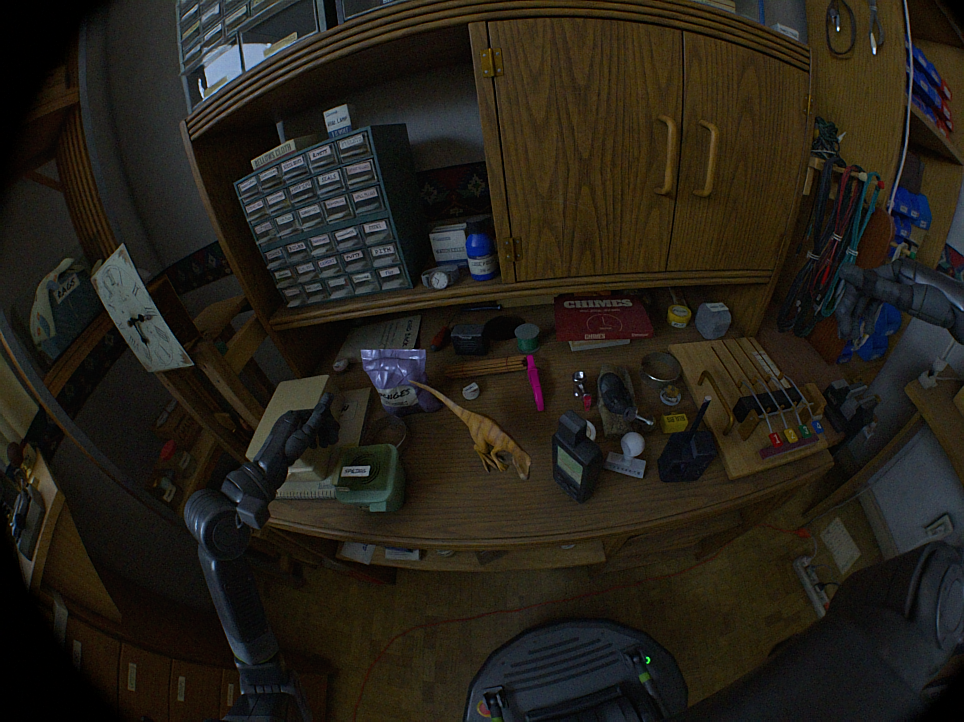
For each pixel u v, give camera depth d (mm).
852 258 357
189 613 383
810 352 567
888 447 449
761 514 507
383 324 770
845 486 597
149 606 223
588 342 615
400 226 462
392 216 429
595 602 743
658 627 644
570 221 424
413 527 377
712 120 315
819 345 553
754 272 478
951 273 319
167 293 332
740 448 391
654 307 723
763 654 464
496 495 411
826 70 303
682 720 51
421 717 462
